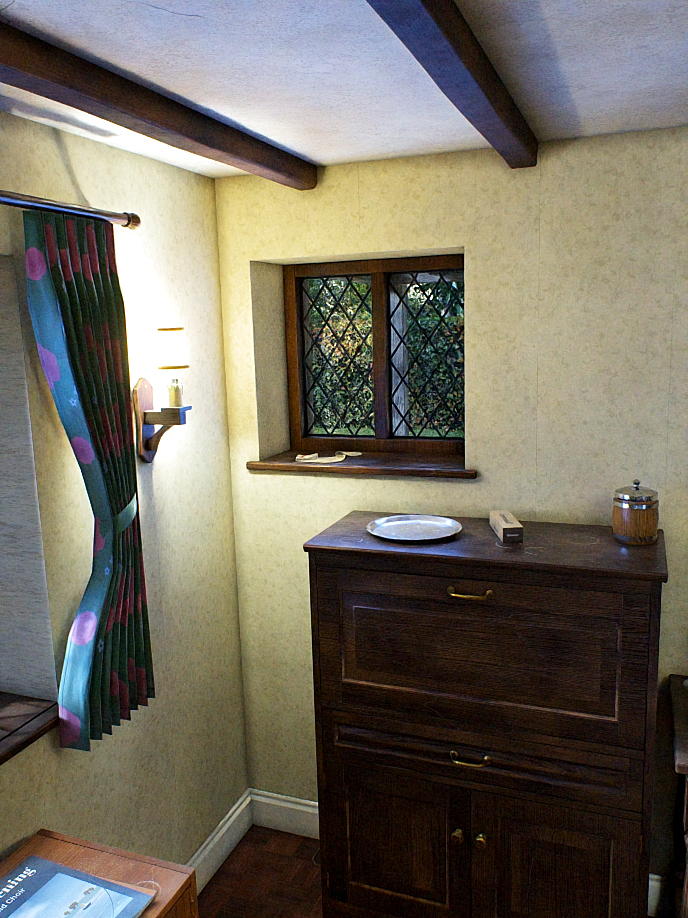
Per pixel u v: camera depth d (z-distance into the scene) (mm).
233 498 2640
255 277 2509
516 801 2007
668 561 2160
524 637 1924
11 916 1438
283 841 2733
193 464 2401
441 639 2006
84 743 1796
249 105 1661
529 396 2221
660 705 2237
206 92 1560
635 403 2120
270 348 2628
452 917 2136
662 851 2309
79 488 1912
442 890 2141
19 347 1725
